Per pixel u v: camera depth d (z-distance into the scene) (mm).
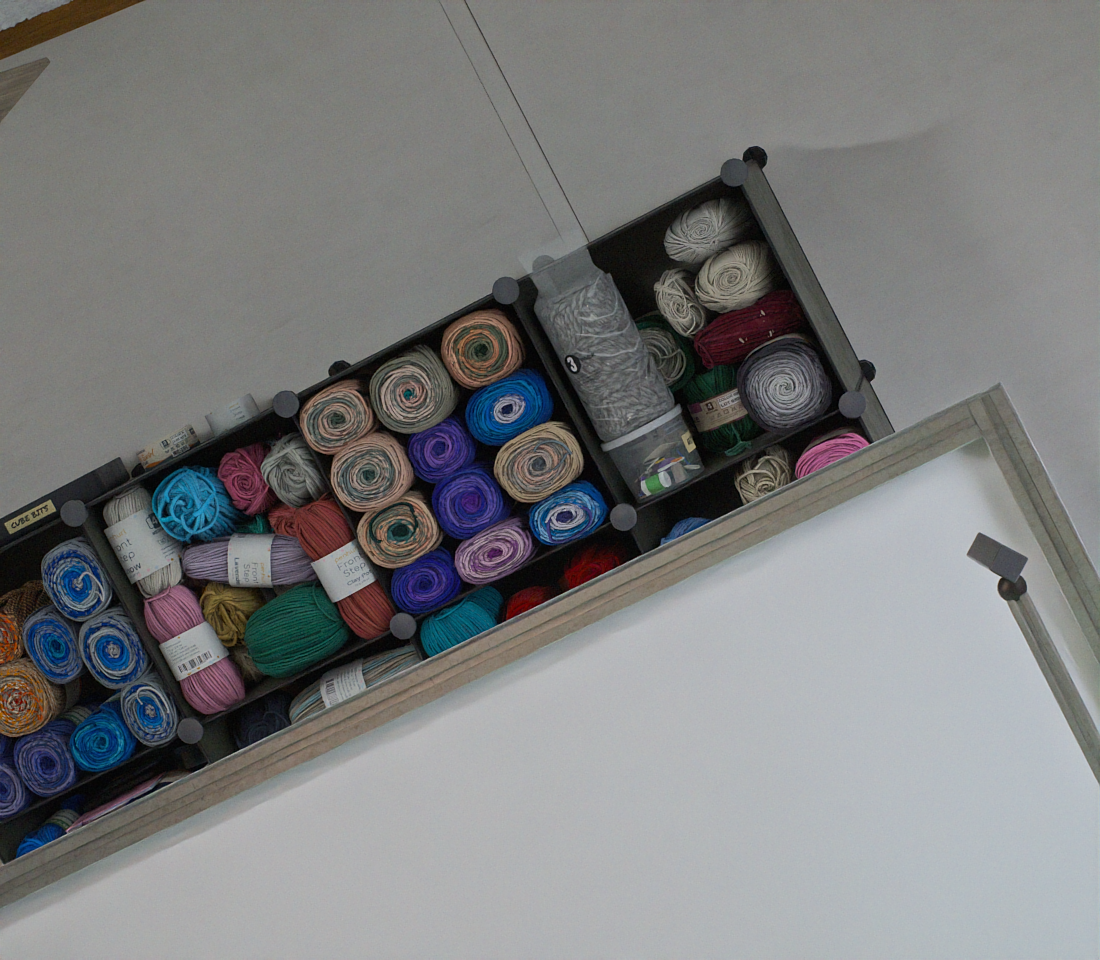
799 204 3677
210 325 3817
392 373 3399
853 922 3173
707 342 3406
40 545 3822
